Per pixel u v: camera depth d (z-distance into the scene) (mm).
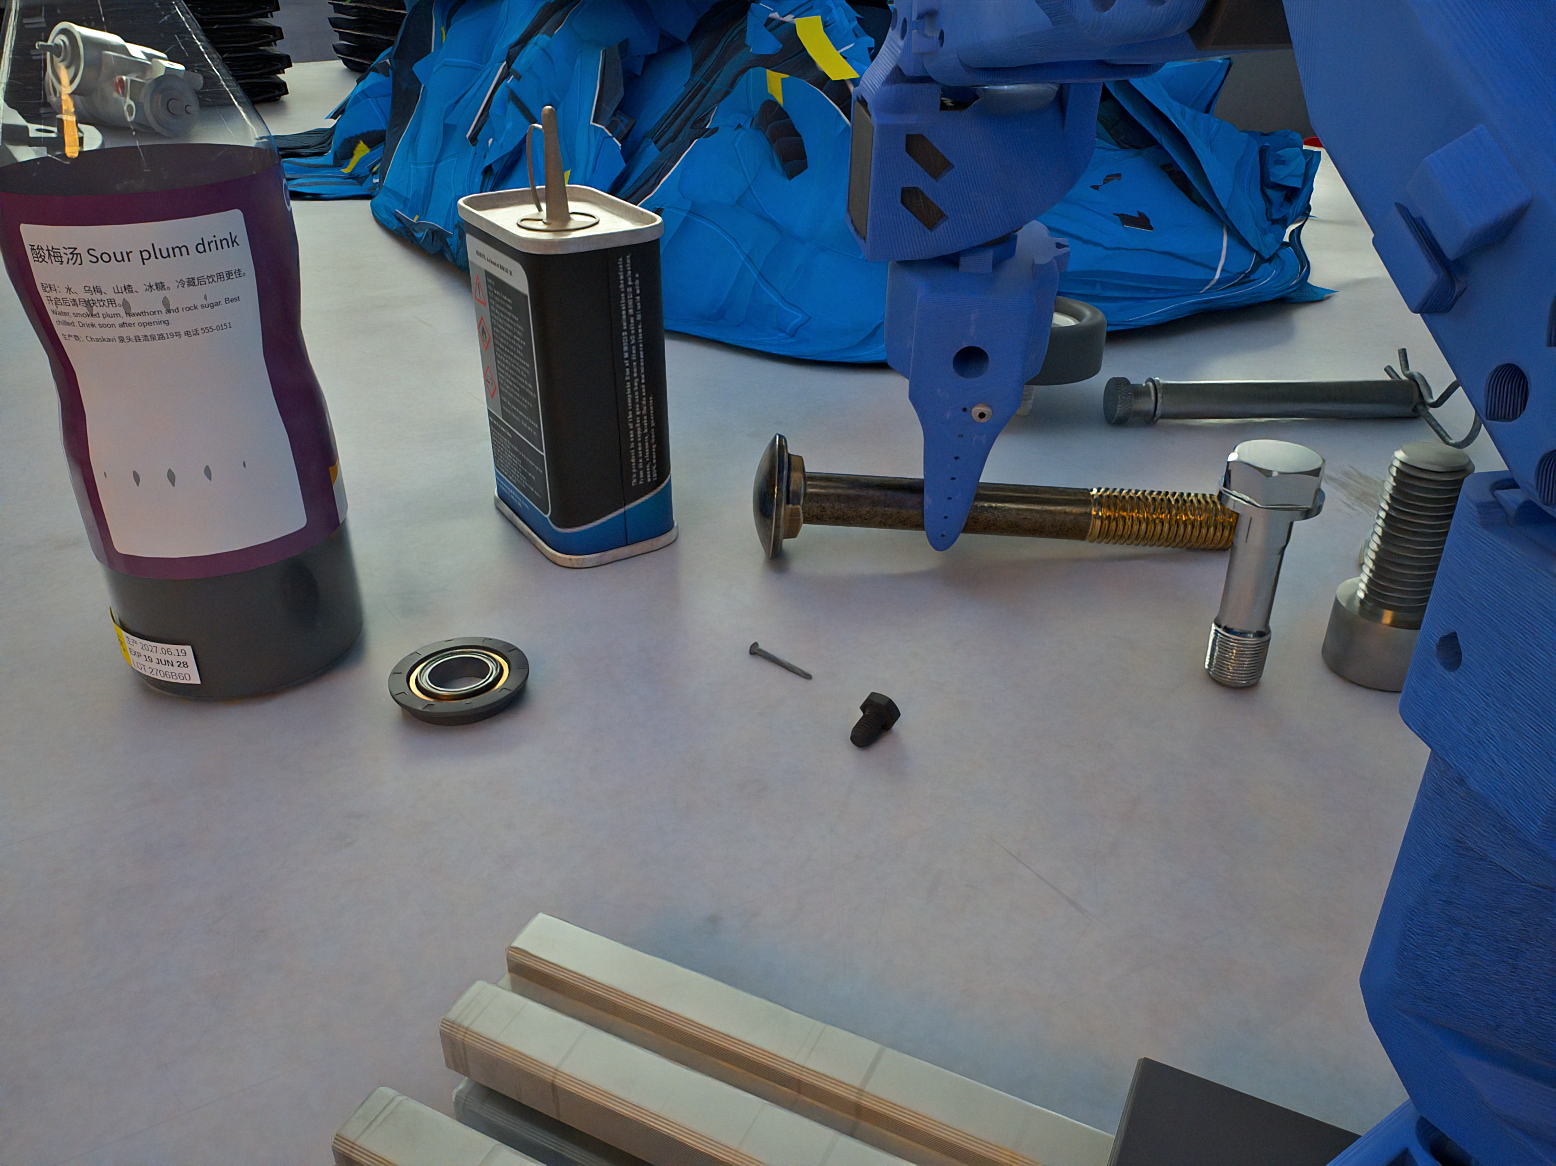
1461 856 144
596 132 686
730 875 279
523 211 402
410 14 977
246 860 283
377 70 990
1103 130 676
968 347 357
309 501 327
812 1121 188
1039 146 325
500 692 330
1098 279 625
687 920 266
